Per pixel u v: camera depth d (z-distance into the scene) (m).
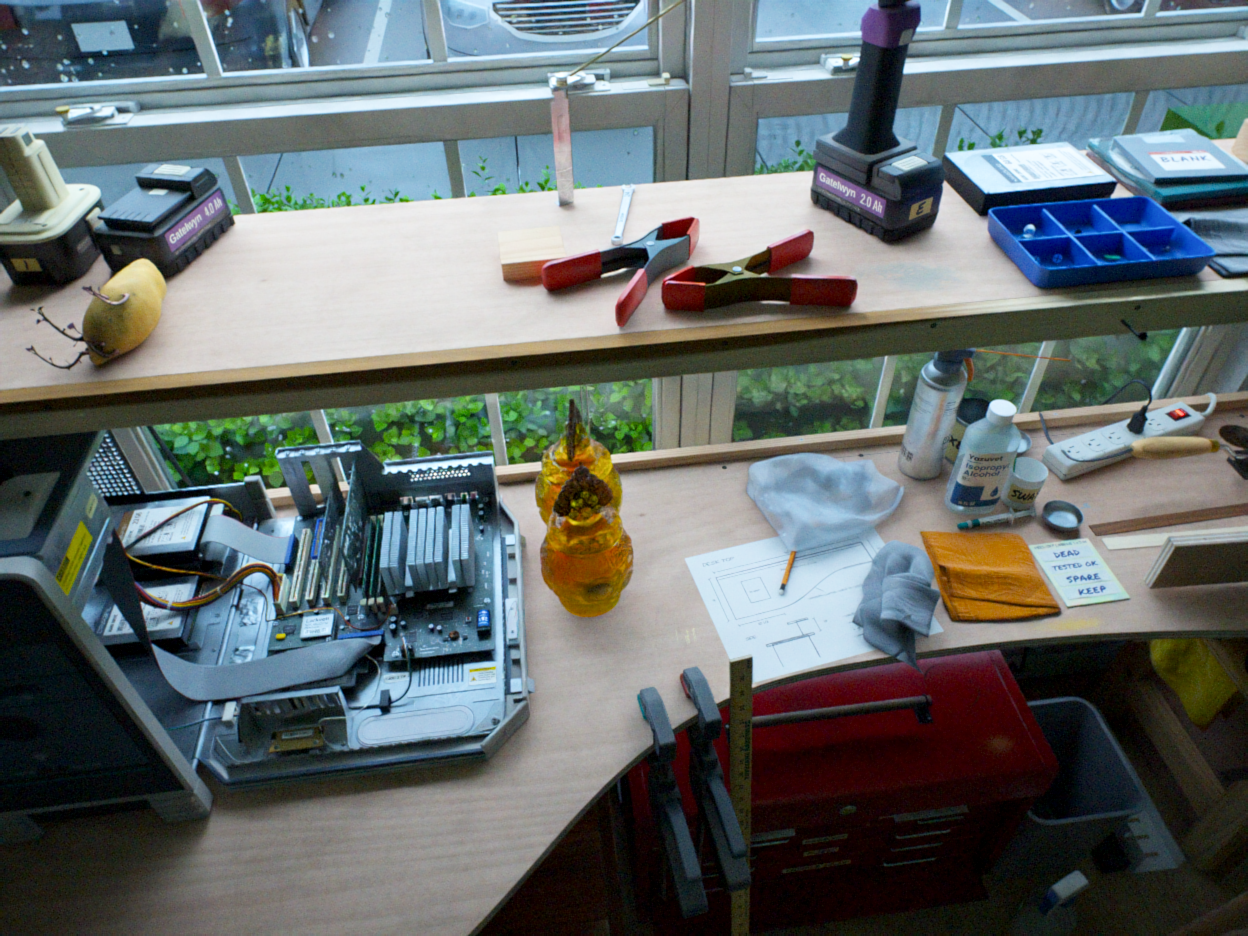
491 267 0.853
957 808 1.389
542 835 0.949
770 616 1.155
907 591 1.102
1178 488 1.312
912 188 0.841
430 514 1.161
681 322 0.777
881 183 0.850
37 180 0.822
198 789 0.946
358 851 0.941
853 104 0.858
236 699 1.058
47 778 0.888
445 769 1.008
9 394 0.721
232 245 0.896
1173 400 1.433
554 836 0.948
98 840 0.955
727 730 1.401
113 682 0.796
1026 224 0.882
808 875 1.604
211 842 0.951
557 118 0.881
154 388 0.723
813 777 1.342
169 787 0.928
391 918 0.890
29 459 0.785
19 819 0.923
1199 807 1.685
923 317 0.774
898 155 0.866
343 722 1.033
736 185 0.971
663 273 0.838
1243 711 1.598
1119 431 1.359
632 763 1.016
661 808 1.046
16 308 0.817
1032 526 1.263
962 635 1.127
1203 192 0.894
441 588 1.134
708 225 0.906
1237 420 1.422
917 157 0.862
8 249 0.816
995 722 1.404
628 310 0.767
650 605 1.174
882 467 1.360
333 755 1.004
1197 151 0.945
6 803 0.909
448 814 0.968
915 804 1.369
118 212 0.833
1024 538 1.246
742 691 1.061
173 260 0.843
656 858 1.470
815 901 1.589
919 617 1.086
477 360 0.743
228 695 1.053
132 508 1.205
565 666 1.106
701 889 1.016
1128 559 1.214
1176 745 1.733
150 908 0.902
